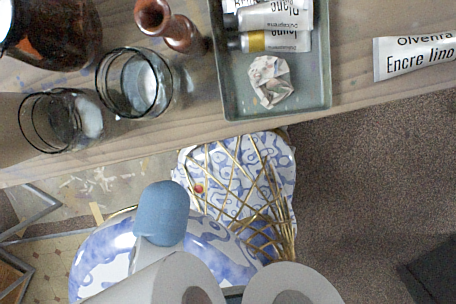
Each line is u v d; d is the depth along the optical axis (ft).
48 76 1.133
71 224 4.461
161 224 0.283
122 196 4.144
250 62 0.988
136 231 0.285
